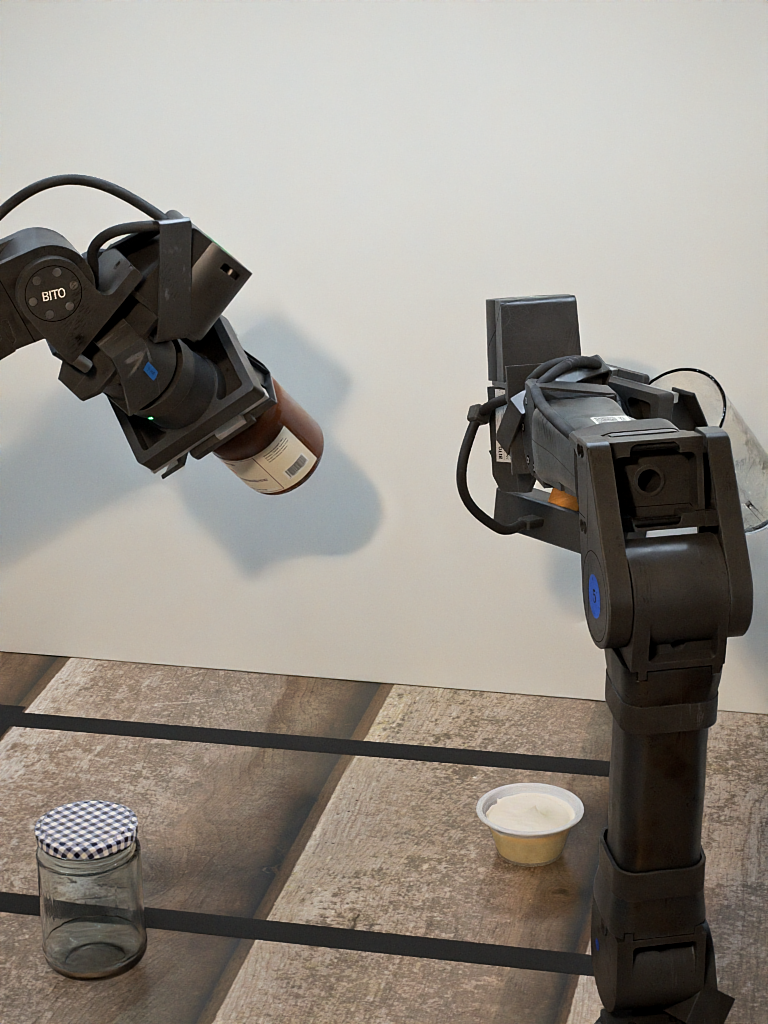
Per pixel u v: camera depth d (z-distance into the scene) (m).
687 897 1.461
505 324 1.654
